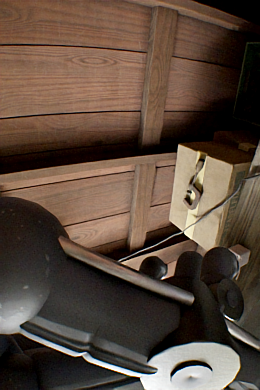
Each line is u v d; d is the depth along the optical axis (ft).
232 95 3.789
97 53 2.506
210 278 0.217
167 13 2.447
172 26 2.562
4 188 2.805
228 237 1.949
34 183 2.972
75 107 2.729
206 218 2.806
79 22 2.232
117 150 3.289
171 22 2.528
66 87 2.555
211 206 2.696
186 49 2.964
